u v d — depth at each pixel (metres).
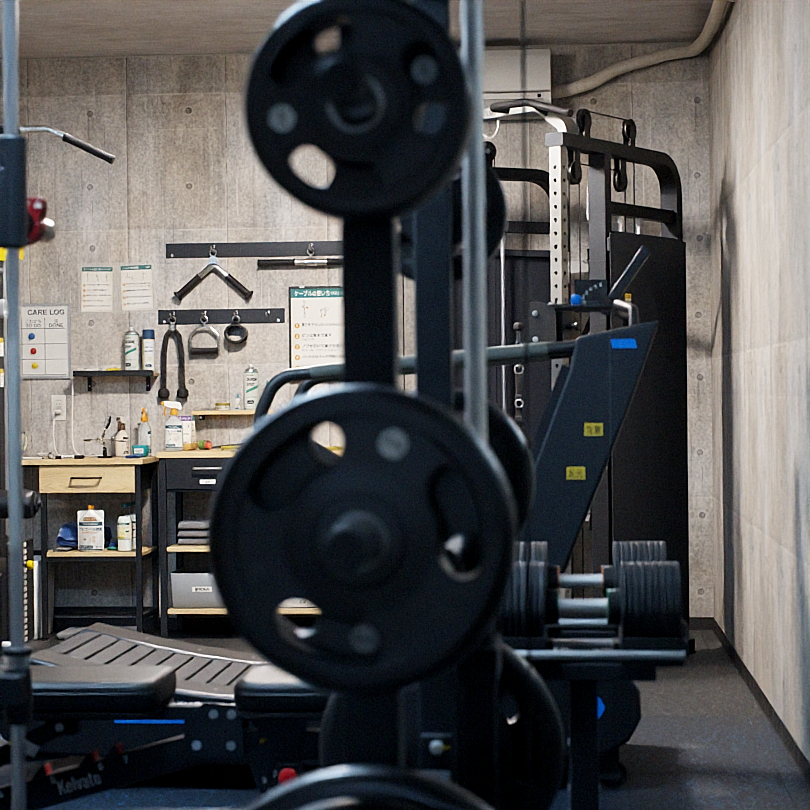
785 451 5.964
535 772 3.569
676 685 7.281
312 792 2.228
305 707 4.364
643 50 8.944
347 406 2.175
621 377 5.352
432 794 2.217
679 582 4.002
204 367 9.121
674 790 5.378
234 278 9.065
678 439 8.042
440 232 3.442
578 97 8.970
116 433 9.158
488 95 8.774
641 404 7.778
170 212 9.130
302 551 2.182
